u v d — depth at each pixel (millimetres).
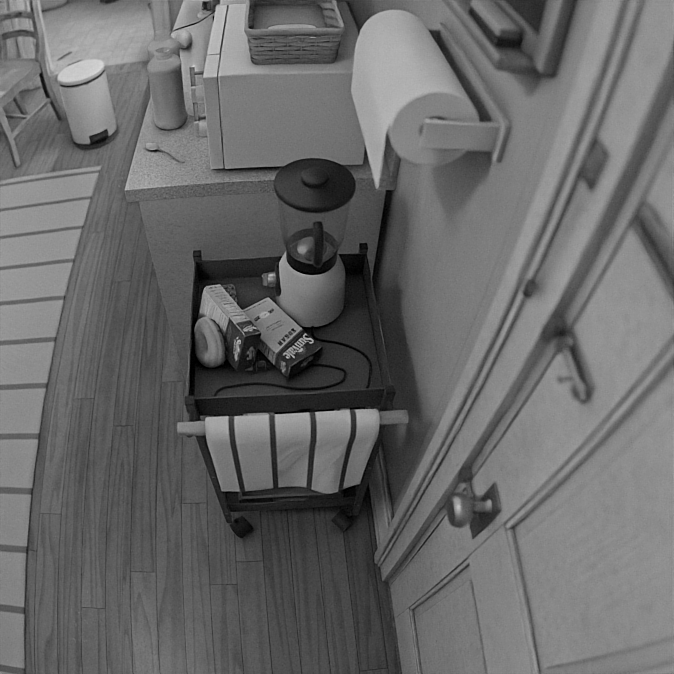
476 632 844
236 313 1125
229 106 1098
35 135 2863
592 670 479
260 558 1627
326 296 1163
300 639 1485
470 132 658
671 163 356
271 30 986
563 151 464
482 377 744
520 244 581
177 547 1626
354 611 1545
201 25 1764
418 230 1122
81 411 1874
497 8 561
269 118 1135
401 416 992
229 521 1607
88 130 2700
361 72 801
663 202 374
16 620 1405
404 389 1324
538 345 600
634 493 438
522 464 676
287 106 1115
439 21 849
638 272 420
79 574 1537
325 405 1116
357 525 1707
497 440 761
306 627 1509
